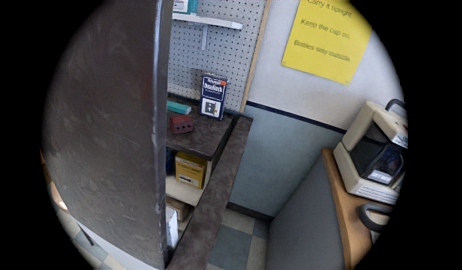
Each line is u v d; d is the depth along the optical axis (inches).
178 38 27.69
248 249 44.21
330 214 22.73
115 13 3.92
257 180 42.39
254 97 30.52
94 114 5.92
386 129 17.29
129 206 8.33
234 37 25.17
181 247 12.70
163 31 4.13
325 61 23.61
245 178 43.30
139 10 3.75
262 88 29.17
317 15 20.59
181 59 29.73
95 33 4.35
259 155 37.69
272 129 33.06
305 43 23.16
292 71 26.12
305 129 30.94
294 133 32.10
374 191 20.29
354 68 22.69
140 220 8.72
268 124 32.72
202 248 12.93
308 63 24.57
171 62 30.61
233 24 19.16
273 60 26.09
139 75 4.61
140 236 9.86
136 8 3.74
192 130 26.07
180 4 20.48
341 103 26.31
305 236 27.39
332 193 23.58
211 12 23.96
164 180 7.32
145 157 6.12
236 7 22.66
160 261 11.10
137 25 3.95
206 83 26.74
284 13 21.92
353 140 24.12
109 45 4.42
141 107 5.11
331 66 23.70
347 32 20.41
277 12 22.12
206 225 14.59
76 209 12.05
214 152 22.93
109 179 7.70
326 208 24.35
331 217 22.21
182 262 11.80
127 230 10.08
